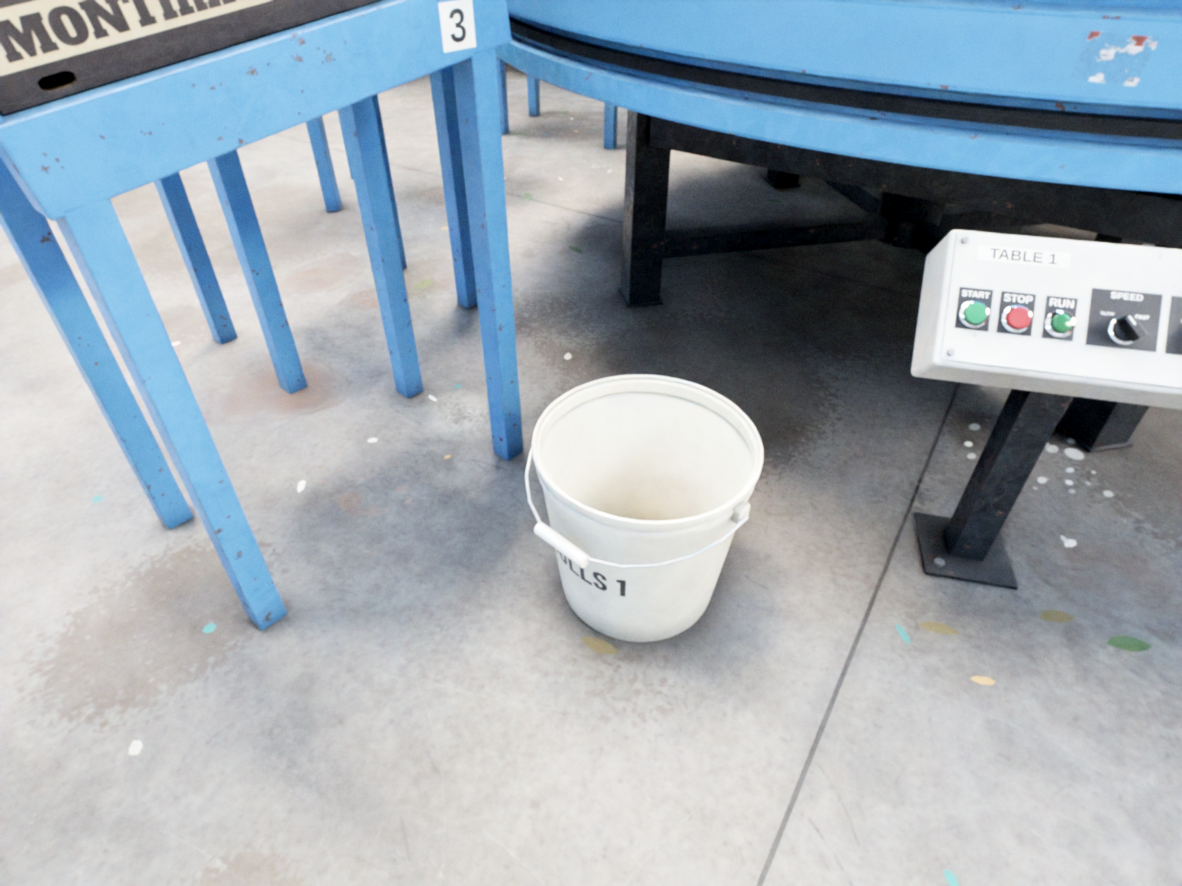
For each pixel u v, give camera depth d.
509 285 1.064
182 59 0.632
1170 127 0.670
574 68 0.984
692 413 0.990
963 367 0.741
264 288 1.273
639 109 0.921
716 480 0.996
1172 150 0.684
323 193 2.137
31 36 0.548
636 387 0.994
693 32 0.818
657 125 1.417
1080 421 1.295
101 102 0.587
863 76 0.737
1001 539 1.103
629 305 1.696
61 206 0.596
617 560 0.830
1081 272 0.725
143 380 0.707
